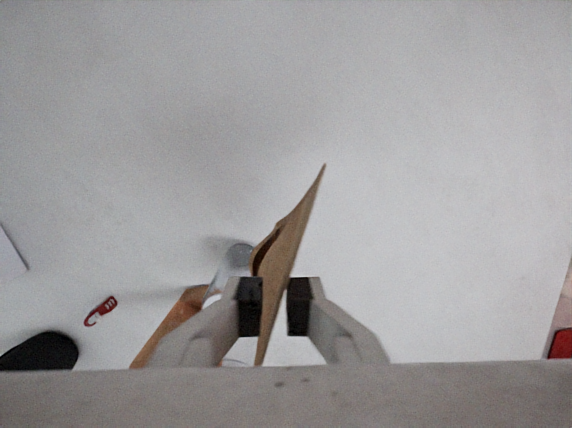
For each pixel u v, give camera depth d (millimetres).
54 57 312
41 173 356
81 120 337
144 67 322
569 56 355
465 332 519
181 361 52
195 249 412
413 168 393
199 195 383
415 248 443
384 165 388
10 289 412
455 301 489
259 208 397
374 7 319
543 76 362
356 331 63
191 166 368
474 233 441
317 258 435
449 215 426
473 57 347
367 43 332
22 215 373
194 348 55
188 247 410
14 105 326
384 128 370
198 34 315
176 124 347
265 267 148
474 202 421
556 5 333
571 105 379
